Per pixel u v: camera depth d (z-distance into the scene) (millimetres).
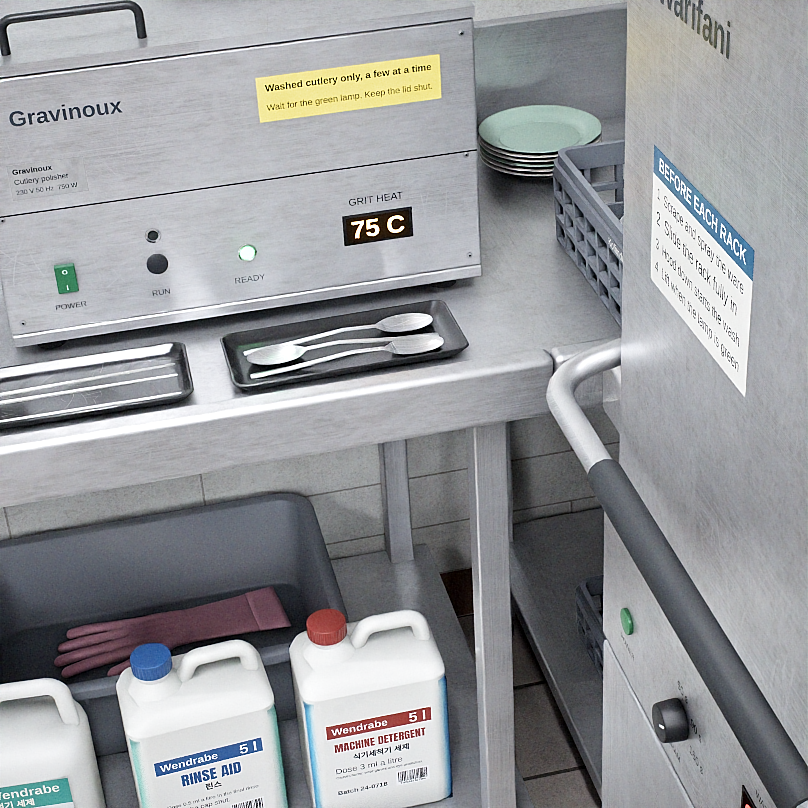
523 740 2525
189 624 2458
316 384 1754
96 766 2082
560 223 1987
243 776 2053
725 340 1218
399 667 2033
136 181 1749
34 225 1749
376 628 2045
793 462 1129
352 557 2616
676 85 1232
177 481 2525
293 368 1765
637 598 1512
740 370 1198
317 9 1749
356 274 1866
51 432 1647
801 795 1030
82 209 1752
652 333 1384
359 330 1838
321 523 2626
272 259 1832
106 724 2220
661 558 1243
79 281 1793
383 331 1833
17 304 1791
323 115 1759
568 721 2286
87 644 2440
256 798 2078
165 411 1670
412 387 1698
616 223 1776
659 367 1381
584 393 1750
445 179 1830
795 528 1145
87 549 2466
